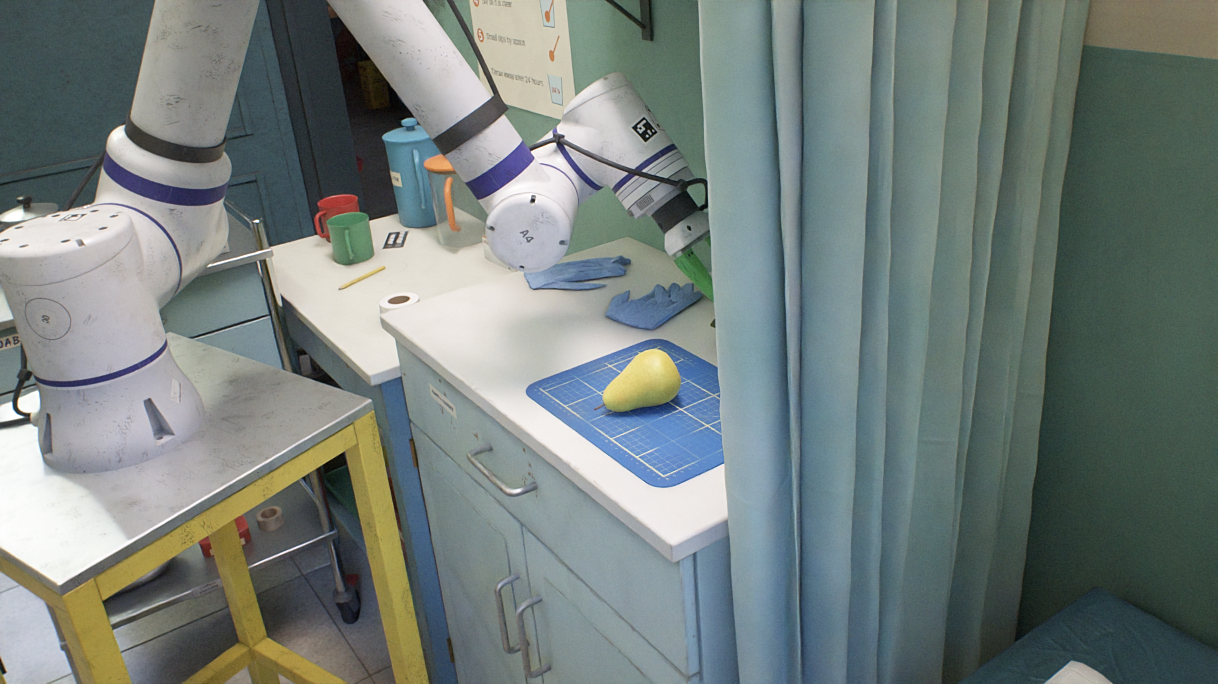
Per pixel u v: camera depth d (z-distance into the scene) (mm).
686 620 1060
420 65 1151
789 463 982
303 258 2129
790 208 861
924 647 1141
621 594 1166
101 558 1113
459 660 1818
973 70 864
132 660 2160
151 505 1198
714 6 782
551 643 1403
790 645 1068
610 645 1228
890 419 981
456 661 1837
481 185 1208
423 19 1151
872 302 906
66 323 1214
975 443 1084
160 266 1322
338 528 2531
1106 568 1154
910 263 907
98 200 1367
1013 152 939
